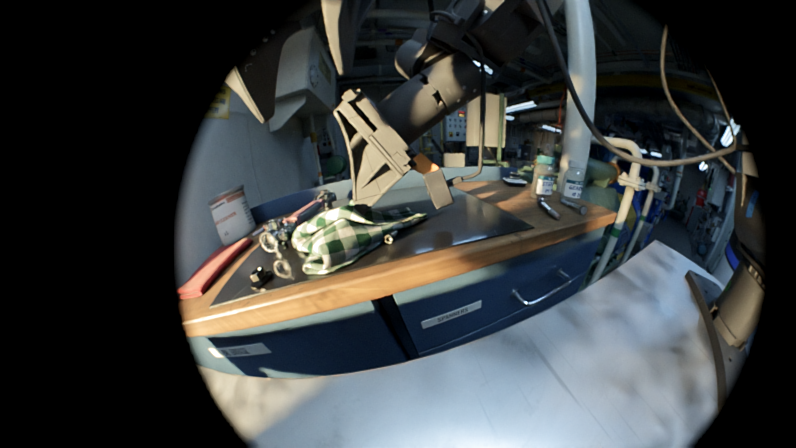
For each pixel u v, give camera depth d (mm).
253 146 294
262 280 99
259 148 334
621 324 91
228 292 76
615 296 115
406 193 387
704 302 76
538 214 271
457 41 82
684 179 3333
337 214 150
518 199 353
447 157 1125
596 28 503
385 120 117
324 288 114
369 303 152
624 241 1102
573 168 318
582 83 309
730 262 250
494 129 1269
